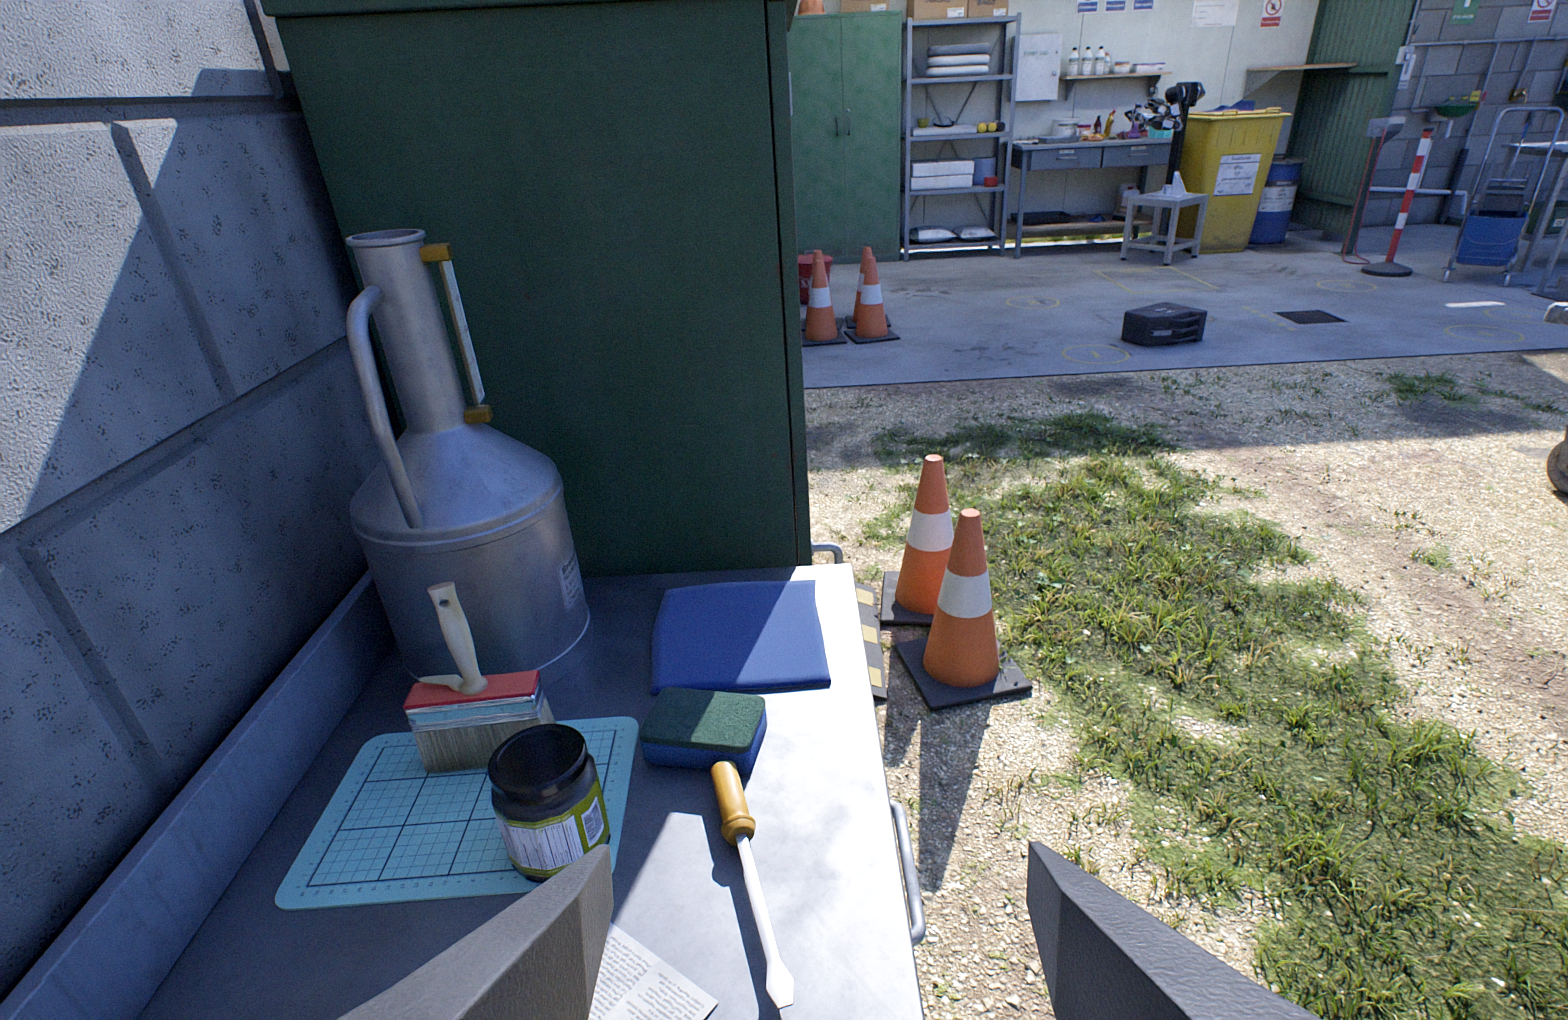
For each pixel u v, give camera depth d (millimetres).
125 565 560
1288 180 6519
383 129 766
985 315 5147
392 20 725
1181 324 4413
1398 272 5545
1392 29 5726
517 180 792
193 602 621
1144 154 6285
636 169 790
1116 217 6714
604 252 827
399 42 733
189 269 637
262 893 582
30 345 500
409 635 726
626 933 541
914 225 7105
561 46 738
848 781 650
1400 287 5302
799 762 671
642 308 856
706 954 525
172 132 627
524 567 716
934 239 6777
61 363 520
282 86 769
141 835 569
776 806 631
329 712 723
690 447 935
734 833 588
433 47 736
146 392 588
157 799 584
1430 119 6773
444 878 583
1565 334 4277
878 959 517
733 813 598
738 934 537
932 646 2019
